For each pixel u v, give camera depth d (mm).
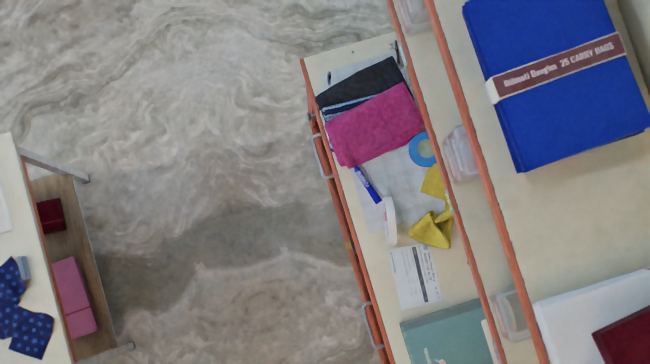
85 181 2838
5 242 2087
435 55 1590
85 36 2922
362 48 2015
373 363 2806
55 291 2169
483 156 1237
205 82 2906
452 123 1576
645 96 1247
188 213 2857
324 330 2817
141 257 2841
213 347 2810
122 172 2871
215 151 2880
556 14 1187
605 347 1133
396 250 1963
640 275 1184
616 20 1259
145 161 2876
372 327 2709
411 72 1586
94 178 2869
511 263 1225
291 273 2837
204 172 2873
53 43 2919
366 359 2808
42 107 2894
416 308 1950
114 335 2602
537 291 1216
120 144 2882
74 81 2905
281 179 2871
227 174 2872
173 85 2904
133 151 2879
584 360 1171
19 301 2068
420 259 1961
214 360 2805
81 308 2557
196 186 2867
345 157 1960
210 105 2897
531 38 1183
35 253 2084
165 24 2927
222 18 2931
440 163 1568
